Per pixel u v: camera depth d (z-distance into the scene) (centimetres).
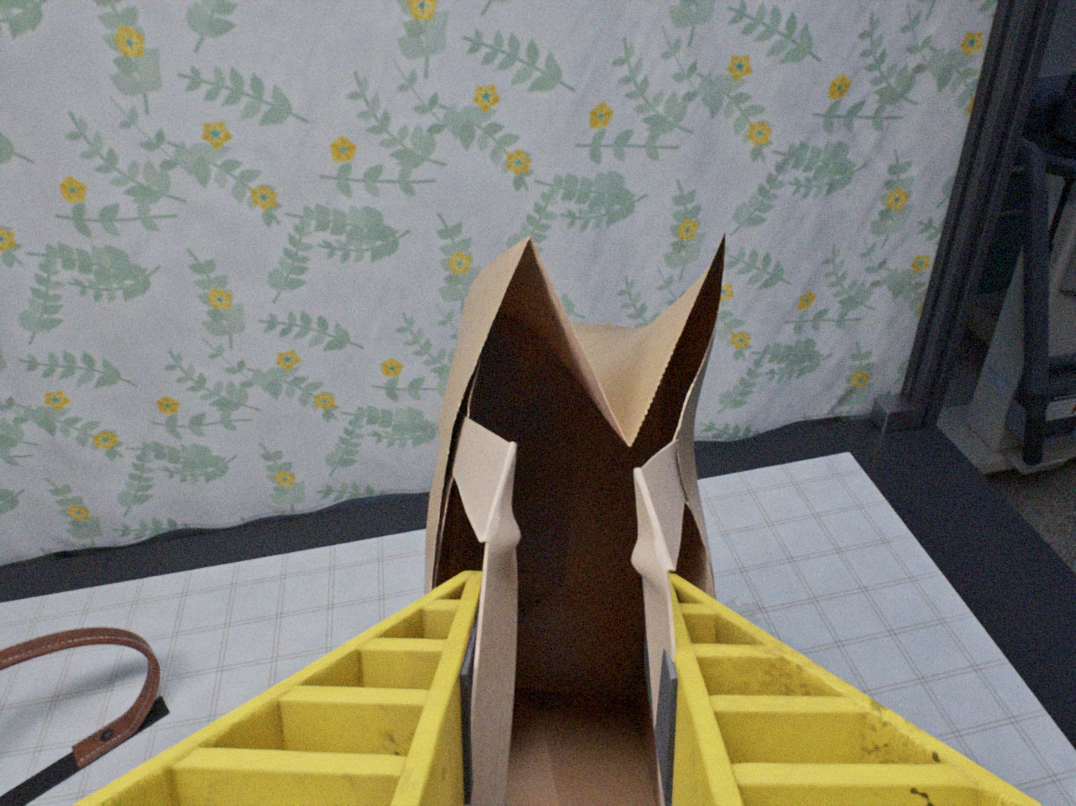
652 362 19.5
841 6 73.7
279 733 9.9
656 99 76.3
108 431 87.8
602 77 74.0
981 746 68.3
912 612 80.4
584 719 40.8
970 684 73.3
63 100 66.3
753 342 95.3
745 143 80.5
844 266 92.6
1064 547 180.3
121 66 66.1
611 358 27.1
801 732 9.6
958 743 68.7
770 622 80.8
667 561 11.0
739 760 9.7
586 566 45.6
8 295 75.6
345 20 67.0
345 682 11.0
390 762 8.5
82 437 86.7
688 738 9.6
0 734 76.2
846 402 105.6
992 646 76.3
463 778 11.0
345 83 70.1
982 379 180.1
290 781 8.4
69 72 65.2
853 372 102.6
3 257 73.5
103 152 69.6
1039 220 128.7
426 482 99.9
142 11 63.7
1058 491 194.8
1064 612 78.8
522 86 73.3
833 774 8.3
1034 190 128.4
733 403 100.7
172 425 88.0
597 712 42.2
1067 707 70.6
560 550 45.5
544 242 82.9
